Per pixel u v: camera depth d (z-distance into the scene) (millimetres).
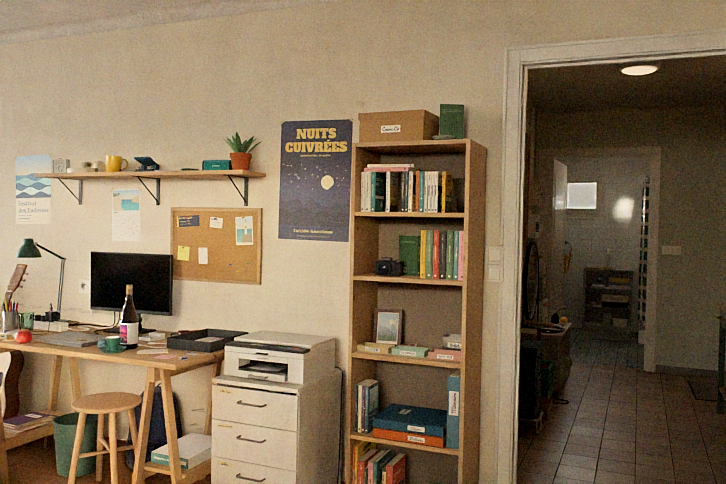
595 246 8699
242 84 3403
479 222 2814
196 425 3561
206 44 3487
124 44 3706
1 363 3758
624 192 8545
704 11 2562
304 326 3288
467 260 2638
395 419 2804
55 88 3920
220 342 3060
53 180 3942
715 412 4820
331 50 3199
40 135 3976
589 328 8511
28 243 3487
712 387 5552
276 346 2918
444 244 2732
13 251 4087
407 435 2761
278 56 3316
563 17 2770
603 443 4075
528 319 5414
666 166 6087
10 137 4078
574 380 5750
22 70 4025
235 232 3419
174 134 3581
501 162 2885
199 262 3512
